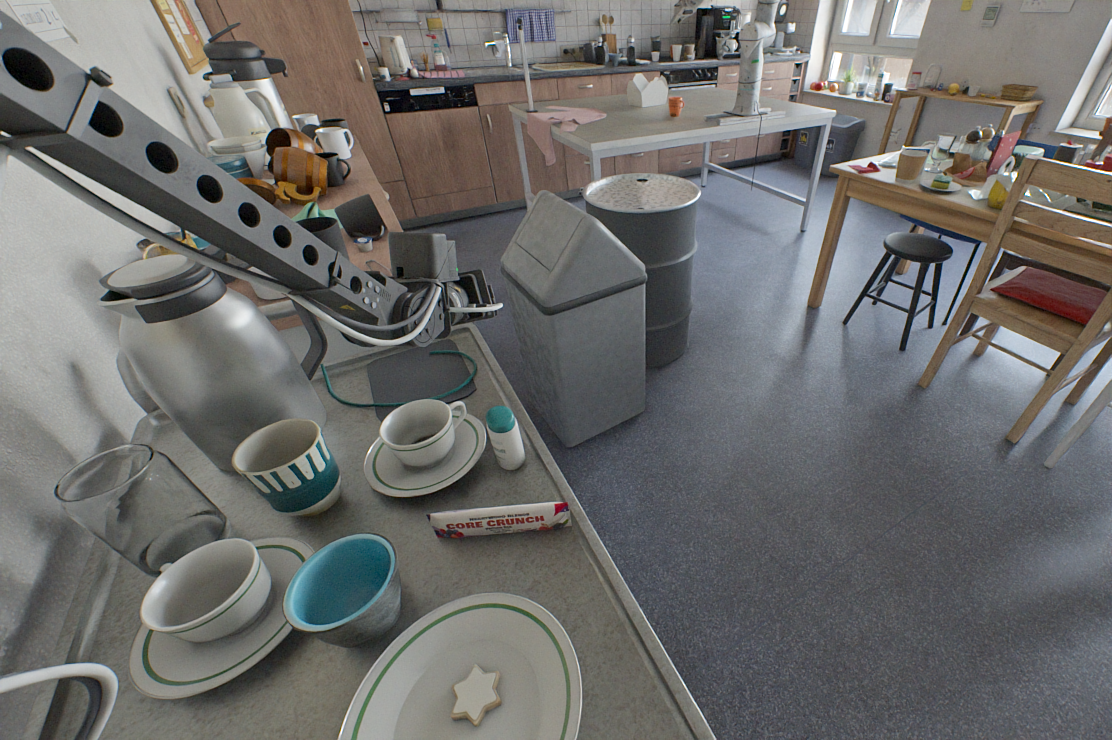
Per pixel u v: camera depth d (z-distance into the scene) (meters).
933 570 1.357
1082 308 1.578
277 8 2.455
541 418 1.859
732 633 1.221
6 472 0.479
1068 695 1.110
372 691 0.385
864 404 1.922
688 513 1.510
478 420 0.633
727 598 1.293
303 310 0.631
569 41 3.770
